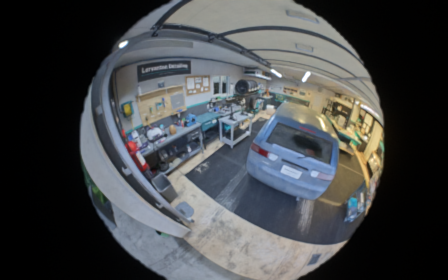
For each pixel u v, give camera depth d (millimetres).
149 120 1677
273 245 949
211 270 591
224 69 2942
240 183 2015
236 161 2558
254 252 888
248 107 5496
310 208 1380
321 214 1191
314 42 312
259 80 5542
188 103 2406
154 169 1810
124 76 862
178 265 534
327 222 984
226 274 541
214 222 1325
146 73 1228
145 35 201
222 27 396
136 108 1354
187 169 2256
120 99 989
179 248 834
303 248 740
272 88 6654
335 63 425
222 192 1826
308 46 417
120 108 1051
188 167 2312
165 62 1435
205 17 254
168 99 1888
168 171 1934
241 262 748
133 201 402
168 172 2113
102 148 213
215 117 2718
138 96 1192
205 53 1659
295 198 1637
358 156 2468
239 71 3637
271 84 6529
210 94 2921
